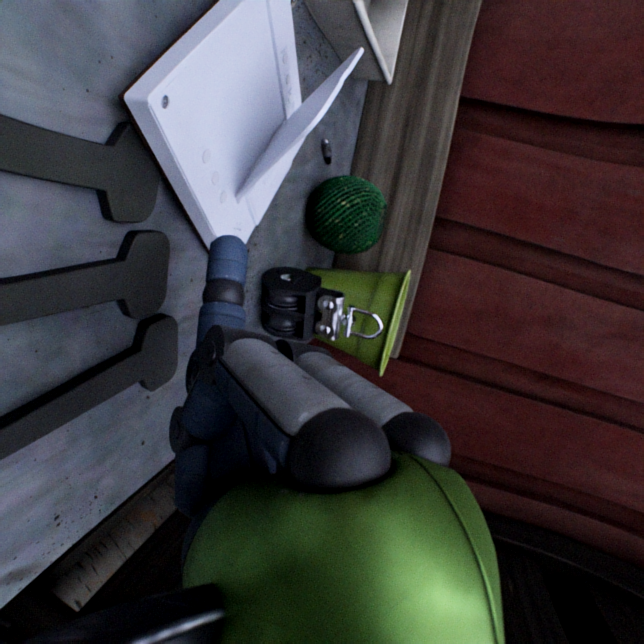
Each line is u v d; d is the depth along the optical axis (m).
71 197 0.116
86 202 0.123
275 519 0.056
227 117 0.158
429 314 0.487
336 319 0.290
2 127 0.083
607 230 0.375
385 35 0.328
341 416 0.062
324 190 0.323
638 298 0.394
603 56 0.336
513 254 0.443
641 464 0.424
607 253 0.381
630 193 0.356
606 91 0.342
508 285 0.439
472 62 0.380
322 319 0.294
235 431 0.113
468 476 0.538
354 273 0.372
